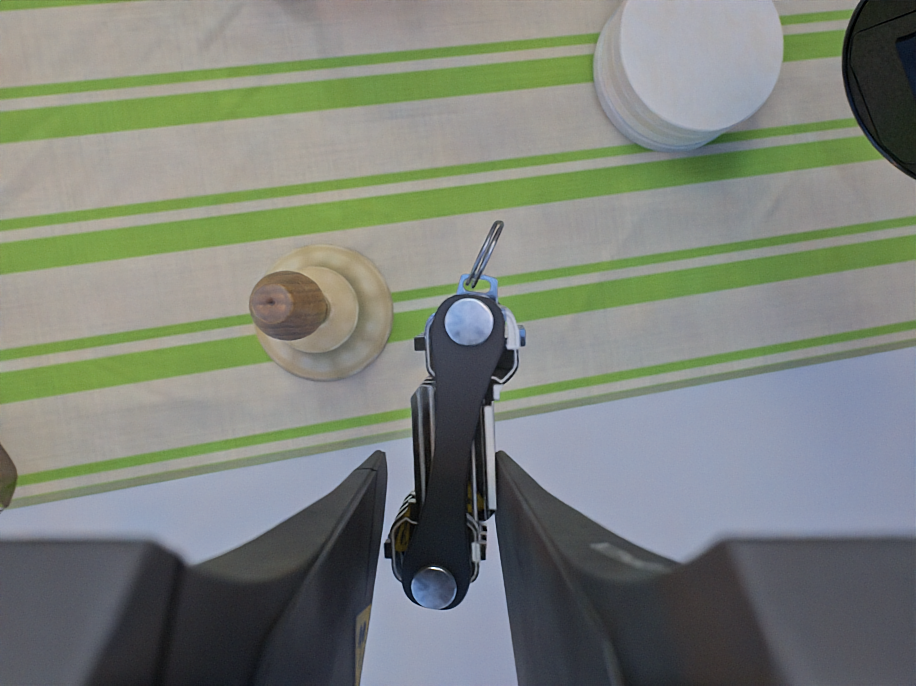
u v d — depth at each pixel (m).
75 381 0.310
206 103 0.315
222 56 0.315
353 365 0.320
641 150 0.349
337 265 0.303
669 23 0.308
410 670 0.339
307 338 0.270
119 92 0.309
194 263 0.316
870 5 0.219
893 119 0.240
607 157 0.346
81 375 0.310
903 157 0.246
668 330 0.354
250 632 0.054
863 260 0.371
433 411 0.132
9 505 0.307
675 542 0.360
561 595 0.076
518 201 0.339
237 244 0.319
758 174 0.359
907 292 0.376
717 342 0.359
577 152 0.343
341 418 0.329
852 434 0.374
